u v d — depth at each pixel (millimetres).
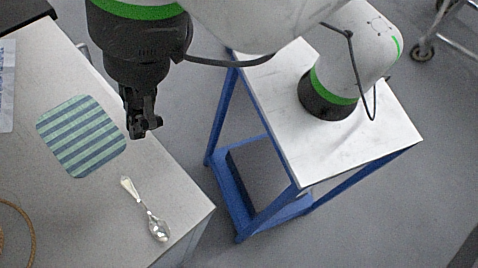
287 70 932
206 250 1519
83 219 638
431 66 2160
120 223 646
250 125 1798
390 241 1666
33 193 643
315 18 224
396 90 2041
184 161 1665
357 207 1709
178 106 1777
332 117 873
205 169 1666
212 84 1861
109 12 319
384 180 1792
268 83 906
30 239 612
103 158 687
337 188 1302
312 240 1609
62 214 636
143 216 657
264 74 915
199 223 679
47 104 716
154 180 688
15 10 794
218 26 217
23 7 800
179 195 684
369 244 1644
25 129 688
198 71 1880
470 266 1678
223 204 1612
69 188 656
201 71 1883
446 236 1721
